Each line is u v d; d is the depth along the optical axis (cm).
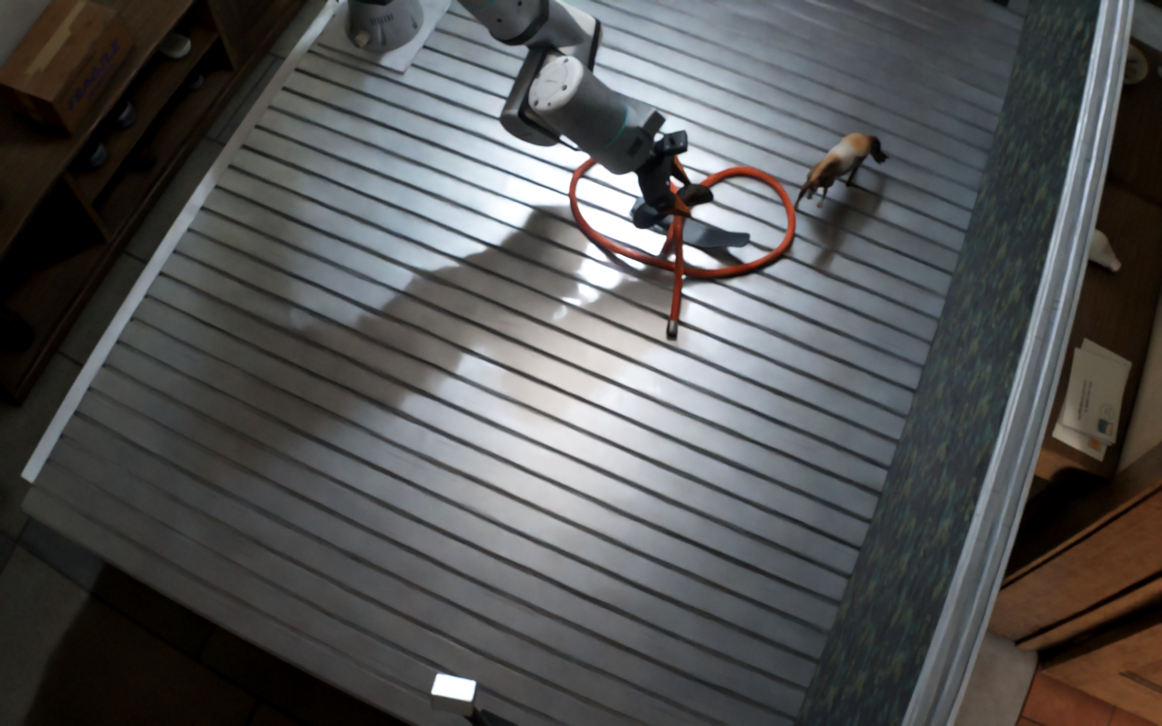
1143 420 182.5
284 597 167.4
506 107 165.8
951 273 191.2
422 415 179.8
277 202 195.8
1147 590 190.2
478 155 199.8
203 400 180.4
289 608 166.7
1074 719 245.3
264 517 172.5
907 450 165.7
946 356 164.0
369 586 168.4
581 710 161.0
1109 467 186.0
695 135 201.9
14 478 268.6
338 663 163.4
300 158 199.6
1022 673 250.4
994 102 206.4
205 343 184.6
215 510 172.9
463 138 201.3
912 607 116.4
